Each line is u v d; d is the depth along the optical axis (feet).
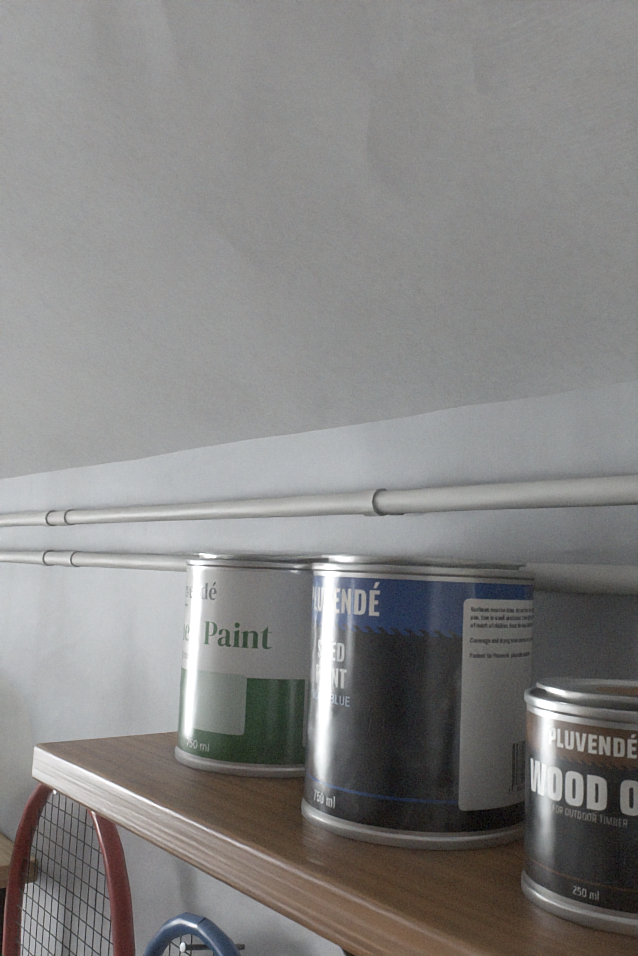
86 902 3.002
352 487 2.158
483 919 0.983
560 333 1.539
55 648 3.407
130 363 2.348
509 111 1.162
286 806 1.418
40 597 3.575
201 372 2.235
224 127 1.396
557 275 1.409
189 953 2.506
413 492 1.845
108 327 2.202
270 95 1.298
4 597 3.879
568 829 1.003
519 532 1.750
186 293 1.907
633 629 1.534
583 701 1.032
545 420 1.729
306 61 1.216
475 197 1.325
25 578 3.709
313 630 1.391
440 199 1.357
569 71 1.076
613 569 1.467
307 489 2.296
